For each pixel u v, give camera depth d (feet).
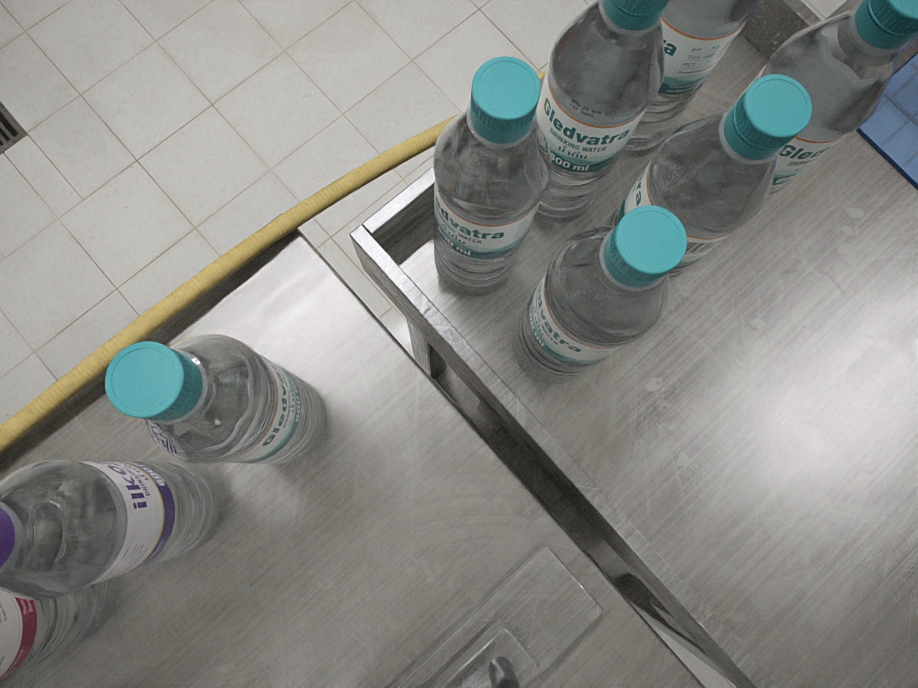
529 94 0.872
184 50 4.554
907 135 1.724
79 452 1.502
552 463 1.401
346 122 4.504
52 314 4.193
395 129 4.508
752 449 1.565
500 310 1.602
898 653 1.494
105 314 4.206
